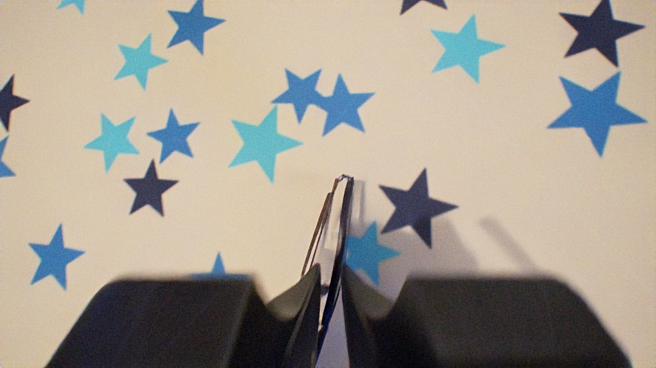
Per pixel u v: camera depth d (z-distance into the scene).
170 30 0.223
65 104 0.228
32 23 0.241
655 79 0.175
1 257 0.221
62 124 0.227
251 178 0.202
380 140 0.193
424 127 0.190
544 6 0.188
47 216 0.220
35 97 0.233
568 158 0.176
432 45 0.195
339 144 0.196
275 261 0.193
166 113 0.216
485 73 0.188
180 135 0.212
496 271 0.175
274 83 0.207
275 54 0.209
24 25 0.242
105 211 0.214
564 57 0.183
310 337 0.095
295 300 0.086
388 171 0.190
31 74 0.236
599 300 0.166
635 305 0.164
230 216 0.201
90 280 0.209
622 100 0.176
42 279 0.214
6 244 0.222
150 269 0.204
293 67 0.206
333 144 0.197
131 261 0.207
